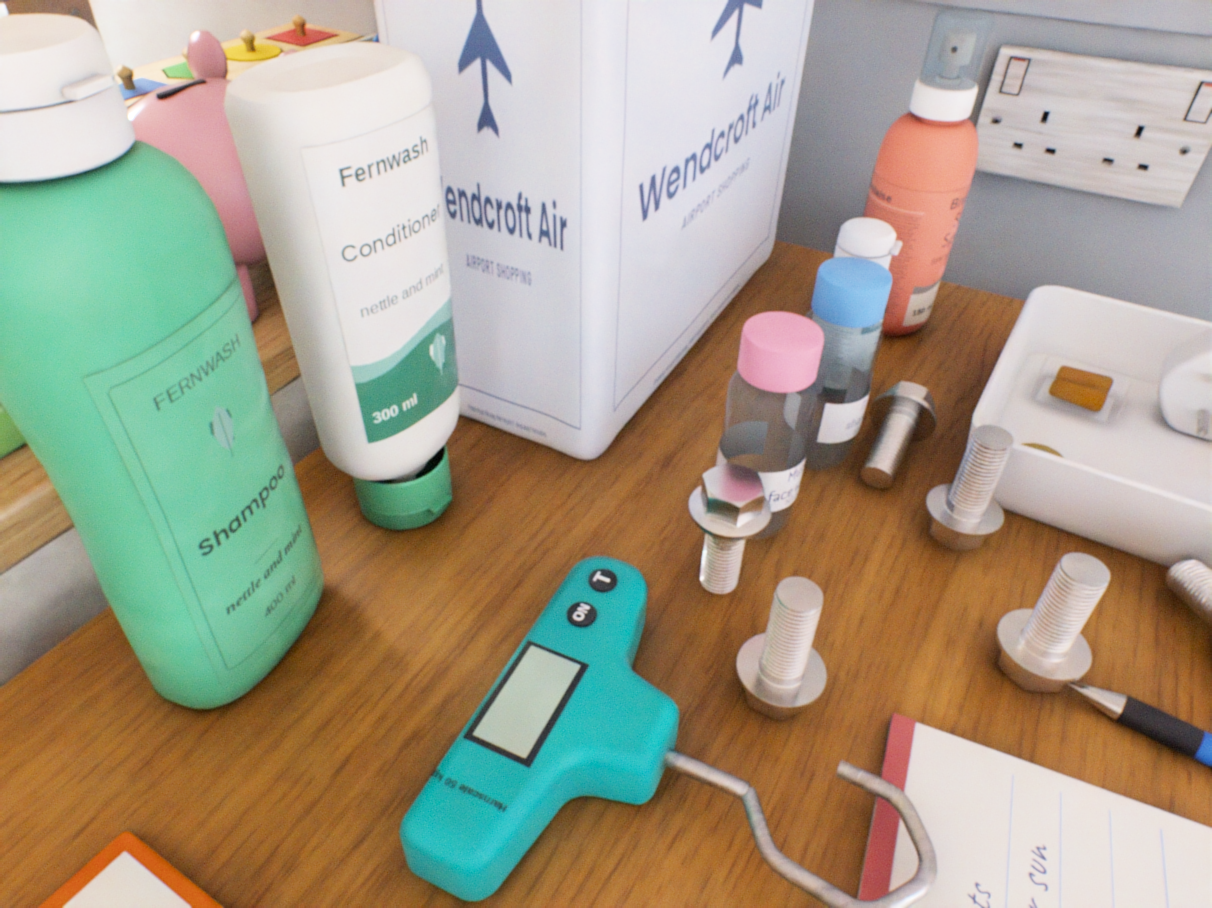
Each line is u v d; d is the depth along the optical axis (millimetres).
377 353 312
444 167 355
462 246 375
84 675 319
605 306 363
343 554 368
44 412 220
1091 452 425
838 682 323
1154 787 295
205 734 302
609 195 333
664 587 357
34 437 229
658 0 319
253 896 261
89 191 207
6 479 339
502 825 251
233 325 256
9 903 259
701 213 430
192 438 249
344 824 278
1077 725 312
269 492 290
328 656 327
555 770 265
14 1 526
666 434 435
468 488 401
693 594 354
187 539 261
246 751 297
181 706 310
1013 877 266
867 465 400
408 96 277
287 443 448
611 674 290
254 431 276
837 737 305
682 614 346
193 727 304
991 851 272
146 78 674
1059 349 491
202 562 268
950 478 414
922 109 439
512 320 385
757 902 262
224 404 258
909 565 370
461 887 250
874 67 669
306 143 258
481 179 349
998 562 372
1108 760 302
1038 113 621
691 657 330
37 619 355
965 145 441
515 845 256
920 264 476
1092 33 593
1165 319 459
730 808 284
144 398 230
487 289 382
